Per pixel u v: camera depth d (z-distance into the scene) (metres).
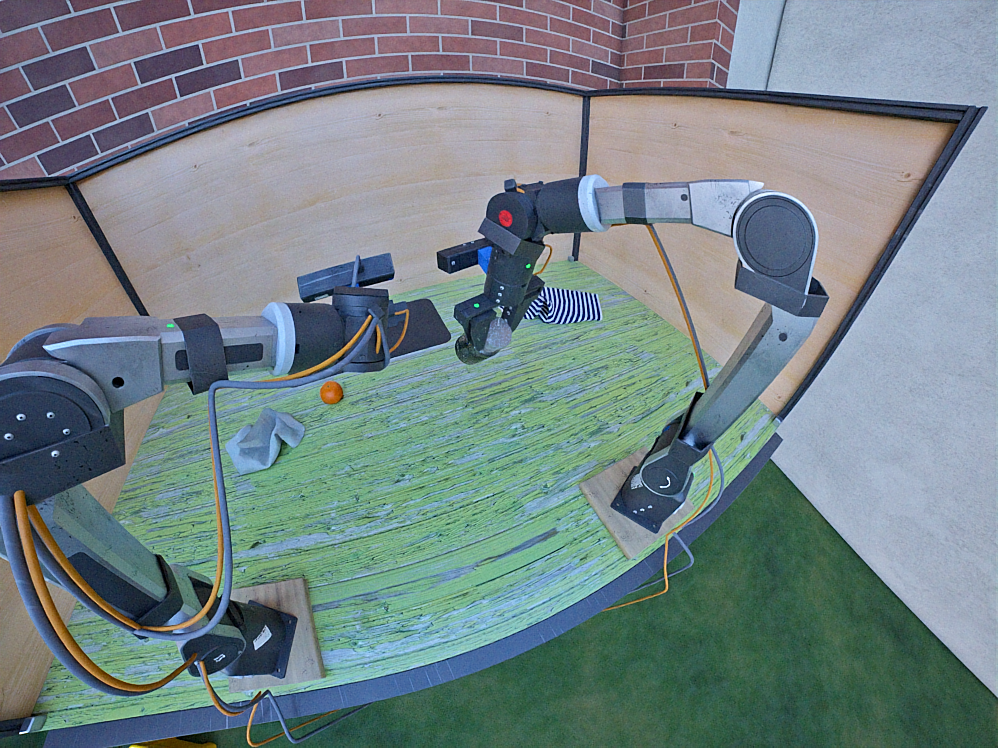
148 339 0.101
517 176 0.856
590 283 0.988
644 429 0.534
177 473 0.420
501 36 0.711
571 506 0.431
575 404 0.590
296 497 0.429
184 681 0.168
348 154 0.627
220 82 0.472
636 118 0.621
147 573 0.111
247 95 0.540
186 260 0.558
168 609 0.116
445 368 0.677
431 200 0.808
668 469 0.297
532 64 0.819
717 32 0.501
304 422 0.556
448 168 0.764
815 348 0.402
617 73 0.920
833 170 0.267
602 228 0.260
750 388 0.207
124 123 0.384
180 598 0.131
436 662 0.259
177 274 0.561
